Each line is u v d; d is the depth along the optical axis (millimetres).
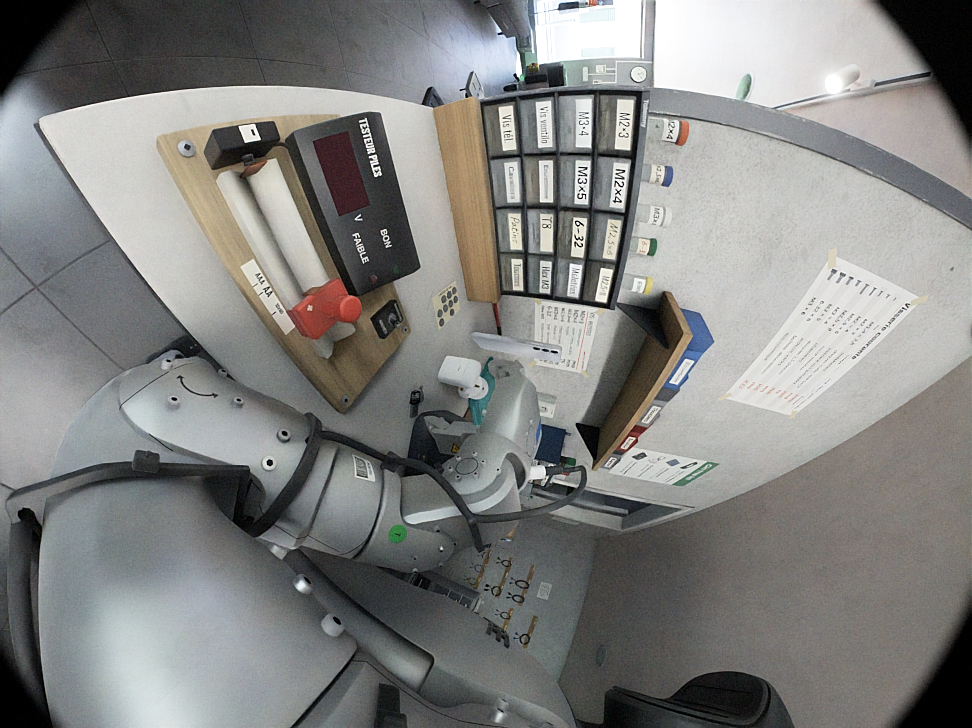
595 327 493
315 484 78
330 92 85
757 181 154
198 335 76
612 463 627
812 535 277
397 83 757
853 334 157
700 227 251
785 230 167
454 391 411
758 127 105
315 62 399
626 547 1674
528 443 185
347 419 197
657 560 1138
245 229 75
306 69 393
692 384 468
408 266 163
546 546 2563
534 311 535
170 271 56
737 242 229
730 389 413
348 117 79
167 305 59
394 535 96
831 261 137
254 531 58
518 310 552
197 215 56
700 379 447
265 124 52
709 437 556
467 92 858
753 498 595
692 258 292
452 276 321
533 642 1747
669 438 644
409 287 242
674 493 901
